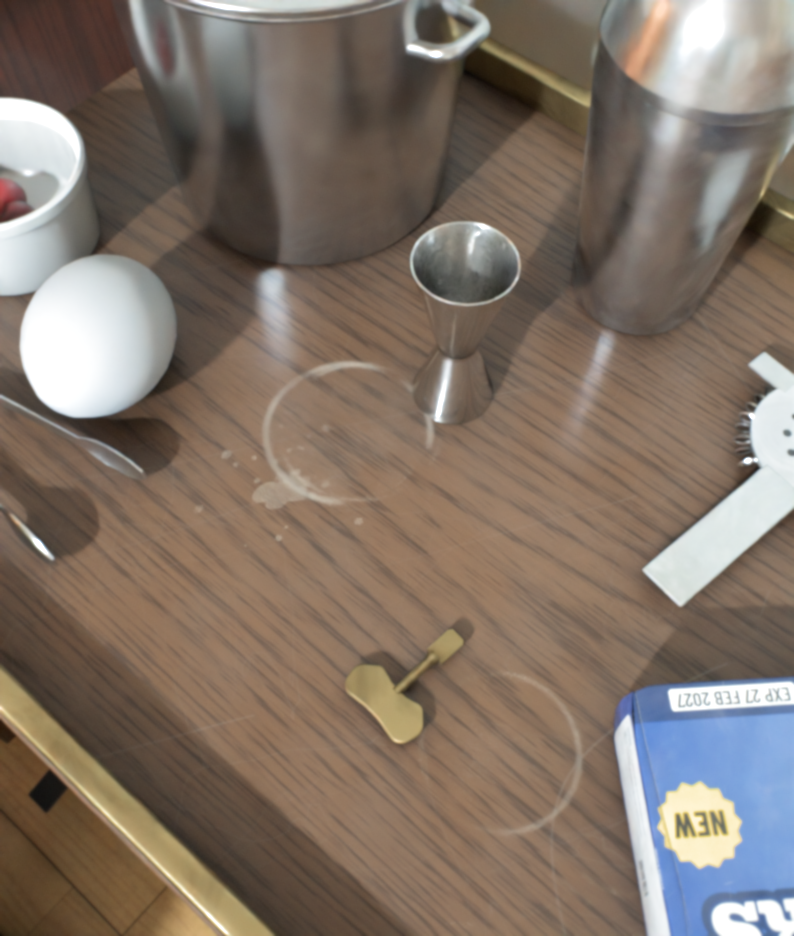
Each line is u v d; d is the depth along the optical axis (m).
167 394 0.460
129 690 0.389
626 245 0.428
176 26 0.380
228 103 0.406
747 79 0.343
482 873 0.357
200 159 0.449
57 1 0.585
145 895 1.089
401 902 0.352
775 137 0.367
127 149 0.540
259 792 0.370
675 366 0.474
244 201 0.461
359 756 0.378
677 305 0.461
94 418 0.452
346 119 0.414
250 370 0.468
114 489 0.434
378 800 0.370
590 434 0.453
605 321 0.480
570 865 0.359
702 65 0.342
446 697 0.390
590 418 0.458
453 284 0.419
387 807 0.368
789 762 0.344
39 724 0.359
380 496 0.435
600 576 0.417
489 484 0.439
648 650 0.401
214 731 0.381
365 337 0.479
